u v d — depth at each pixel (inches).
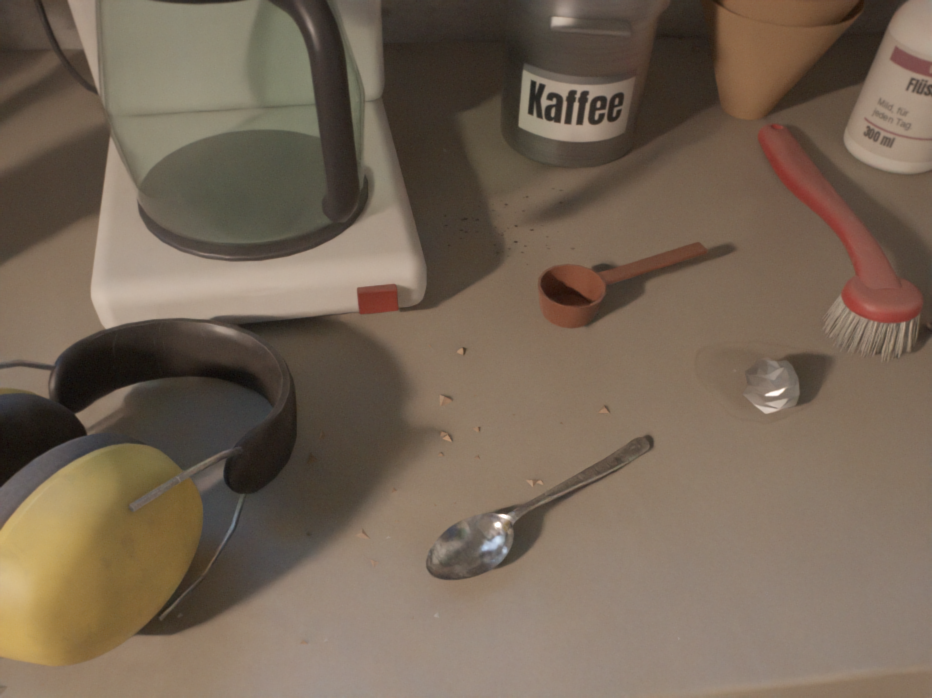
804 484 15.98
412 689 13.05
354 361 17.61
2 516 10.96
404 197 18.95
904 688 14.19
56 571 10.87
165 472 12.38
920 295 17.52
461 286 19.31
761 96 23.71
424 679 13.16
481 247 20.27
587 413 16.93
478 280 19.47
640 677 13.33
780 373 16.55
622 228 21.00
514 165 22.64
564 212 21.34
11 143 22.33
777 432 16.81
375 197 18.69
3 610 10.85
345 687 13.03
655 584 14.44
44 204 20.67
